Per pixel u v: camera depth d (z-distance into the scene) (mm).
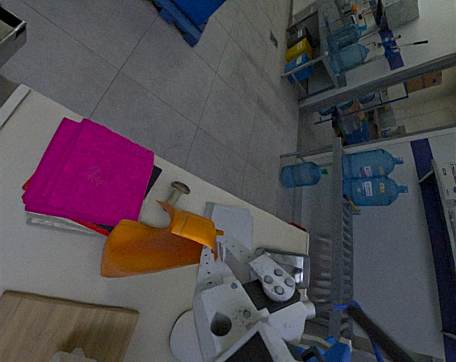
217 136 1602
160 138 1221
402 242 1552
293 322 110
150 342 292
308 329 1471
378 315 1450
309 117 3352
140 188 297
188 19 1459
